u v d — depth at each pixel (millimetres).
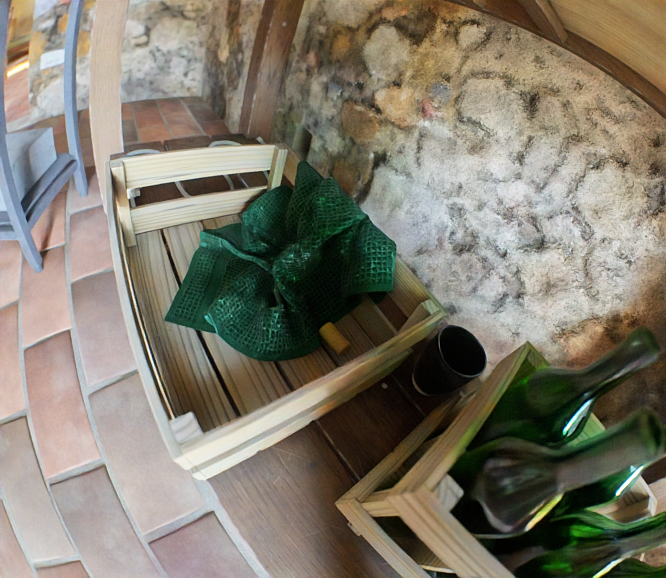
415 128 543
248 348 371
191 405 303
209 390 323
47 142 456
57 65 705
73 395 377
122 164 316
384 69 542
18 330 382
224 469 274
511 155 429
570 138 346
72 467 303
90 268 547
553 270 431
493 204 481
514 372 248
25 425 290
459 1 295
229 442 194
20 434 274
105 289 533
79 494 281
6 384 306
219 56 1109
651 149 260
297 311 412
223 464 248
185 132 1075
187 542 316
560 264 419
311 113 752
